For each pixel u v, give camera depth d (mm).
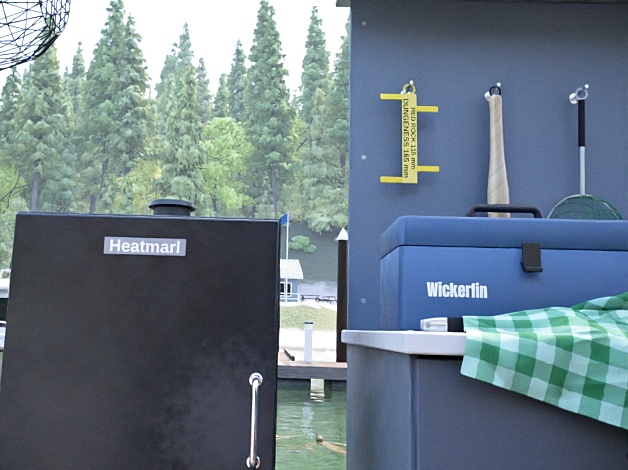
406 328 945
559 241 952
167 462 901
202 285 939
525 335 729
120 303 937
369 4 1433
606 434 723
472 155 1373
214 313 932
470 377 736
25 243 954
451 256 957
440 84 1400
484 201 1357
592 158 1367
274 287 937
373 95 1399
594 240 950
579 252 948
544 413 728
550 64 1402
